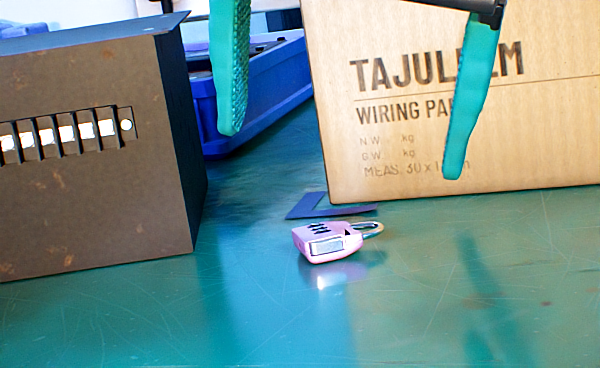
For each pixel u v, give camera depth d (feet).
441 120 1.724
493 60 1.291
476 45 1.265
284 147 2.389
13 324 1.447
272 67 2.715
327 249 1.496
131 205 1.632
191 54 3.108
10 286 1.630
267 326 1.293
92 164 1.614
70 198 1.625
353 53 1.729
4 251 1.641
